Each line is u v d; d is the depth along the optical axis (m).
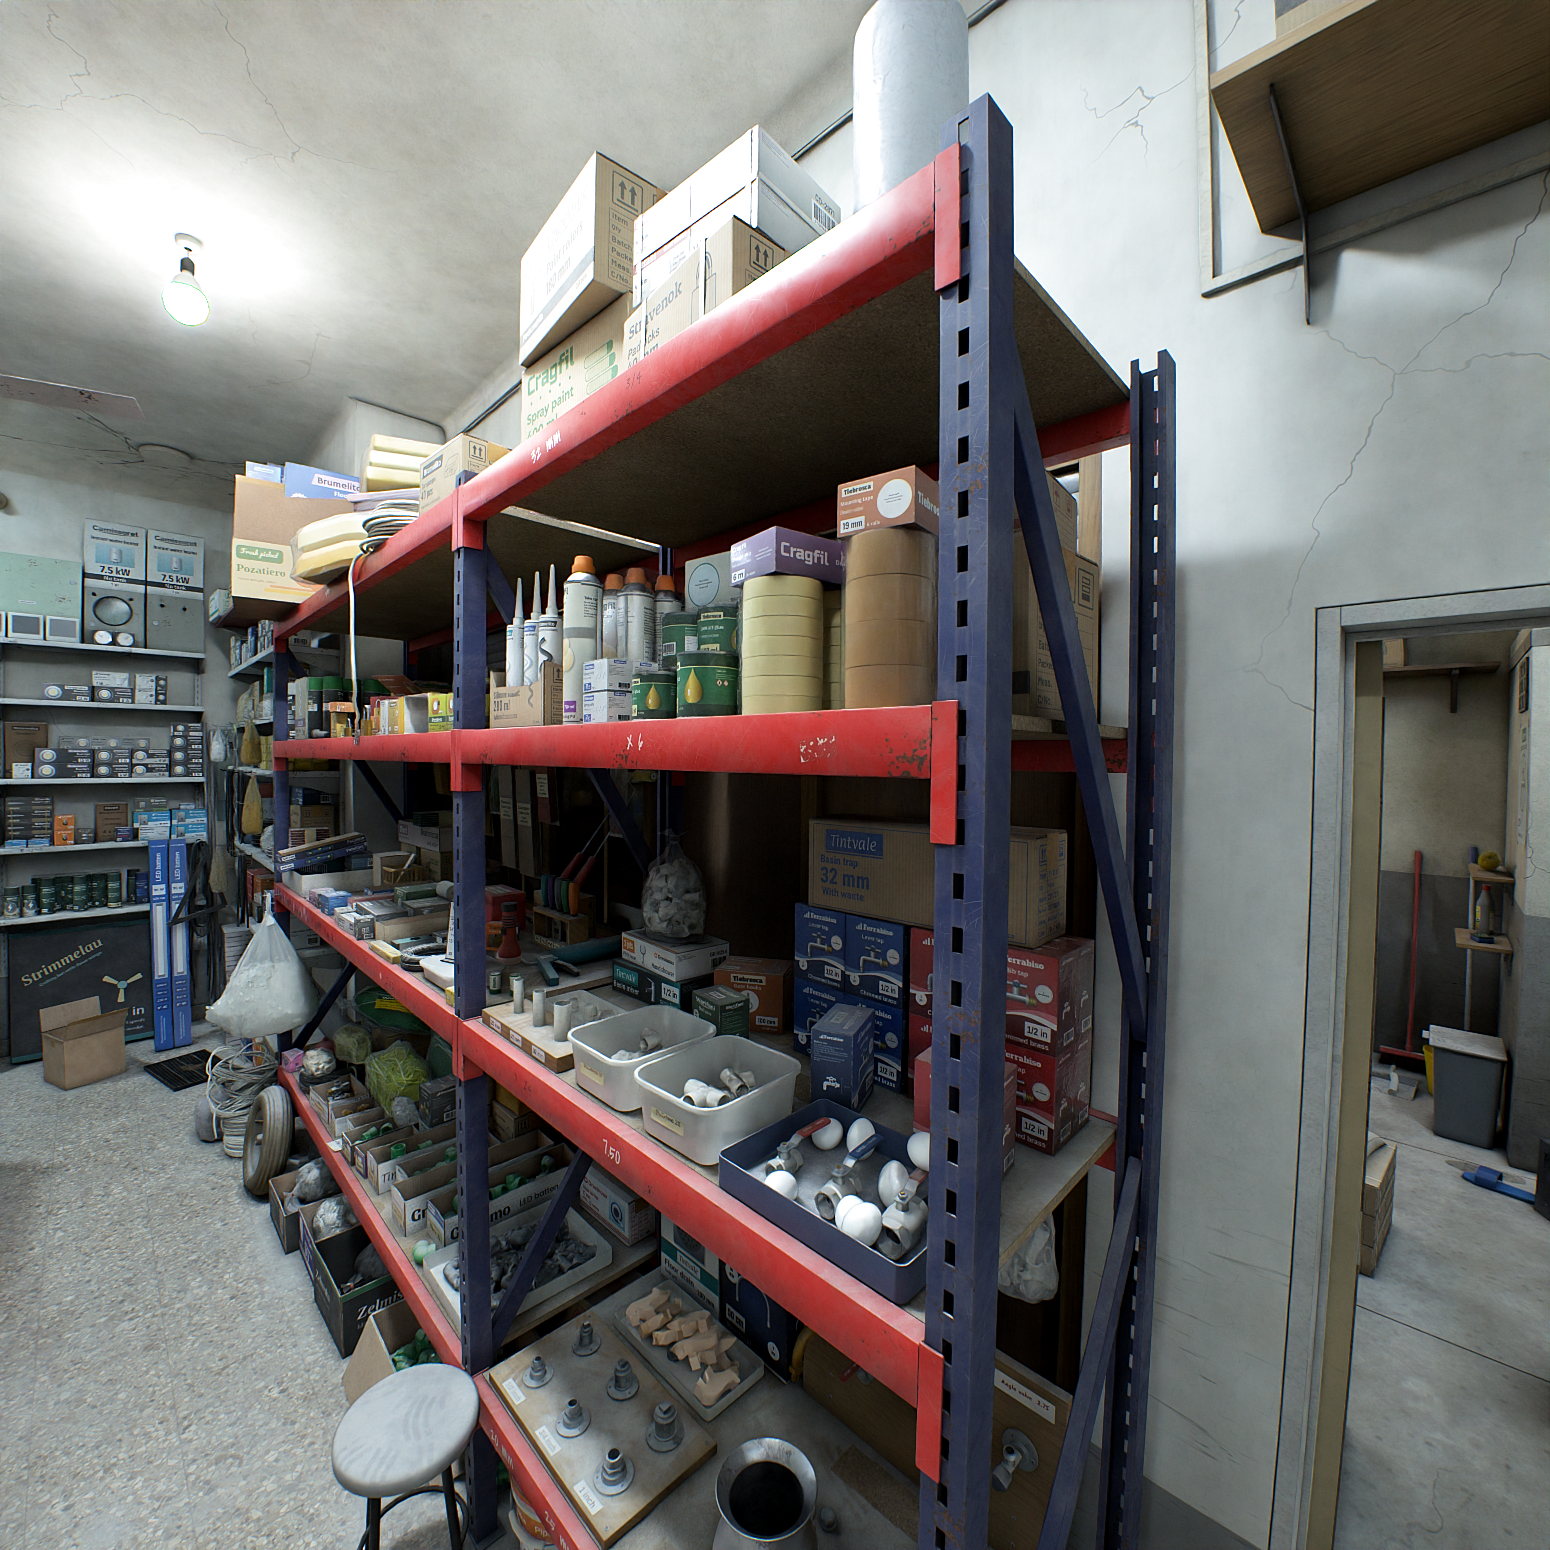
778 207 0.974
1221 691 1.143
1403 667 3.778
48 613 3.819
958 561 0.630
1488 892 3.532
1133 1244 1.007
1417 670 3.758
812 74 1.686
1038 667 0.880
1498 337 0.895
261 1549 1.453
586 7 1.522
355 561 1.966
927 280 0.780
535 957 1.942
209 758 4.544
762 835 2.009
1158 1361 1.207
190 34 1.548
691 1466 1.278
